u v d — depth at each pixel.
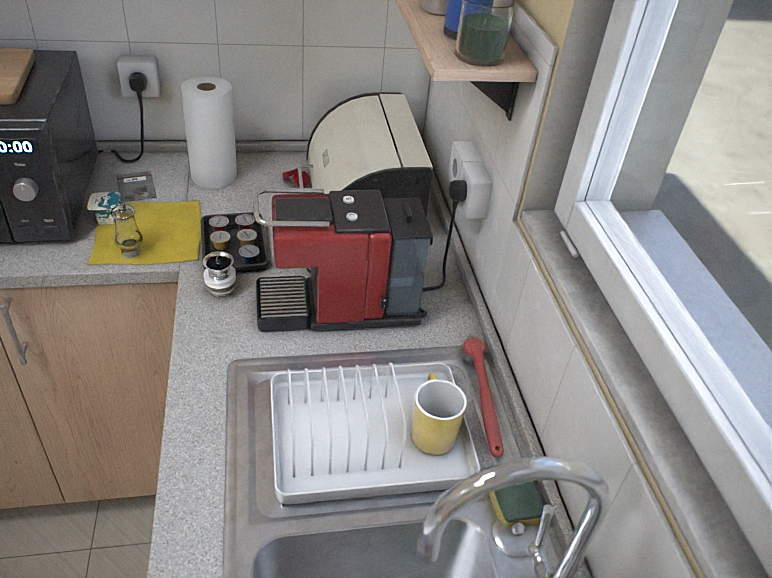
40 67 1.439
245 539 0.974
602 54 0.972
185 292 1.354
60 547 1.868
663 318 0.882
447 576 1.114
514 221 1.215
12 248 1.408
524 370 1.185
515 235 1.202
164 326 1.523
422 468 1.090
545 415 1.102
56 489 1.834
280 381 1.192
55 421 1.663
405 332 1.324
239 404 1.154
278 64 1.662
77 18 1.520
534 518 1.011
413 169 1.429
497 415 1.185
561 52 1.013
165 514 0.995
